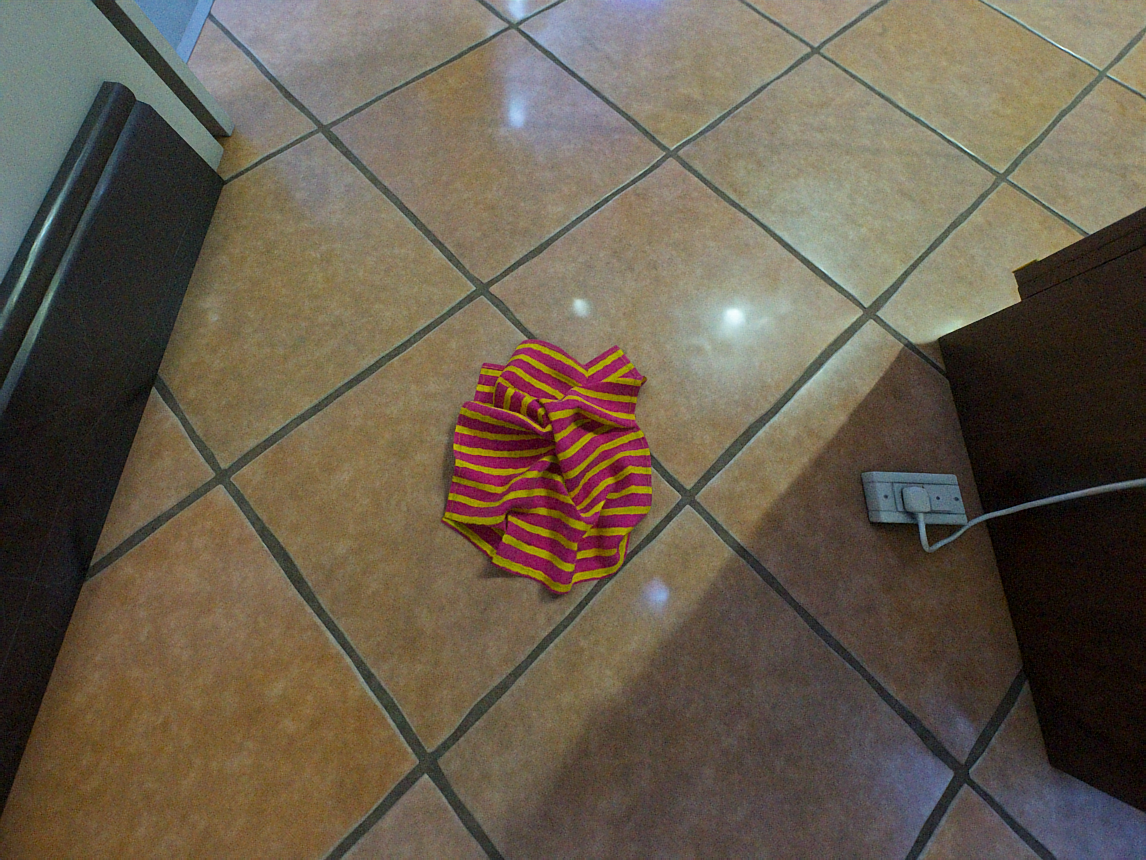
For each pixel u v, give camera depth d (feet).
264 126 1.965
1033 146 2.175
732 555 1.481
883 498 1.495
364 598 1.383
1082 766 1.252
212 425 1.531
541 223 1.873
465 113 2.049
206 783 1.218
